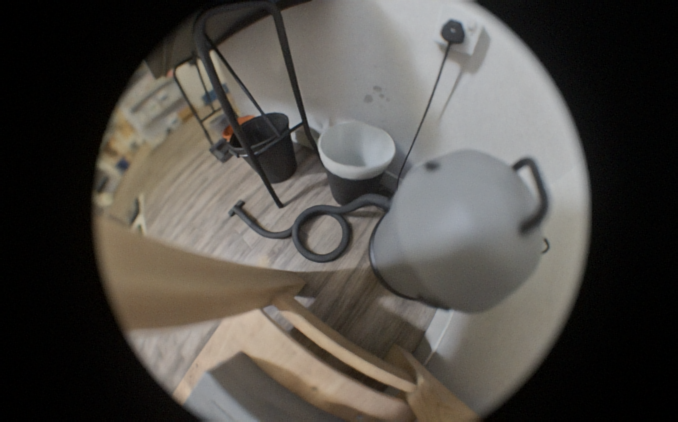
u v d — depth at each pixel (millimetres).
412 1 99
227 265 174
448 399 99
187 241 535
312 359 198
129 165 1116
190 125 1252
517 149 201
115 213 614
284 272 393
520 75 90
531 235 94
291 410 114
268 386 145
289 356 198
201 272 112
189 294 79
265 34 295
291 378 175
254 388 123
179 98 1169
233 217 602
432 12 103
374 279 489
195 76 1159
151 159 1010
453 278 149
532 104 108
